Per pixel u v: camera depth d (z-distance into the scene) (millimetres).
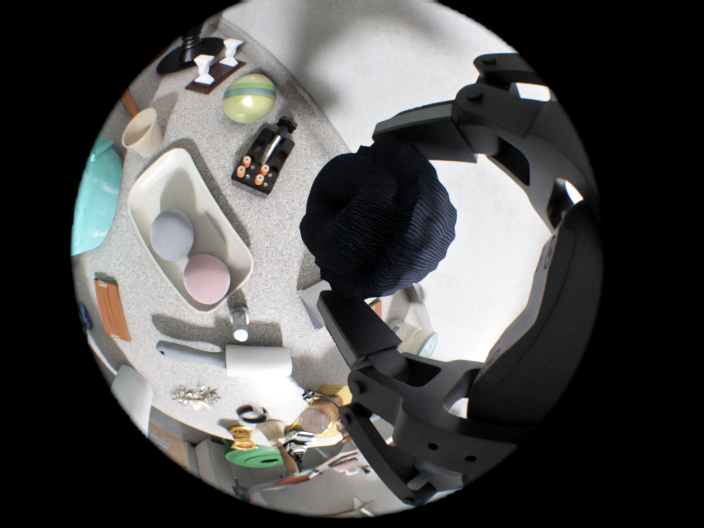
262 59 128
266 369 183
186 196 146
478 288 241
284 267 242
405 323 388
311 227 52
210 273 137
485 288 226
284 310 247
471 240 198
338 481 346
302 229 54
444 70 66
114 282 72
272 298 235
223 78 120
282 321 246
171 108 88
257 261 219
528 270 131
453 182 165
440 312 407
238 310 189
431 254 56
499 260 173
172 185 130
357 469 419
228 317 197
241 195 195
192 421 115
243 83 102
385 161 54
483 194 141
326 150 253
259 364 181
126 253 92
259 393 222
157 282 130
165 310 136
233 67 117
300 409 277
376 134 51
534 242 107
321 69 136
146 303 115
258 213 212
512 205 115
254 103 129
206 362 146
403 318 446
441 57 54
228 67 111
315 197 62
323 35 79
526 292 146
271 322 236
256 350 196
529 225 105
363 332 55
